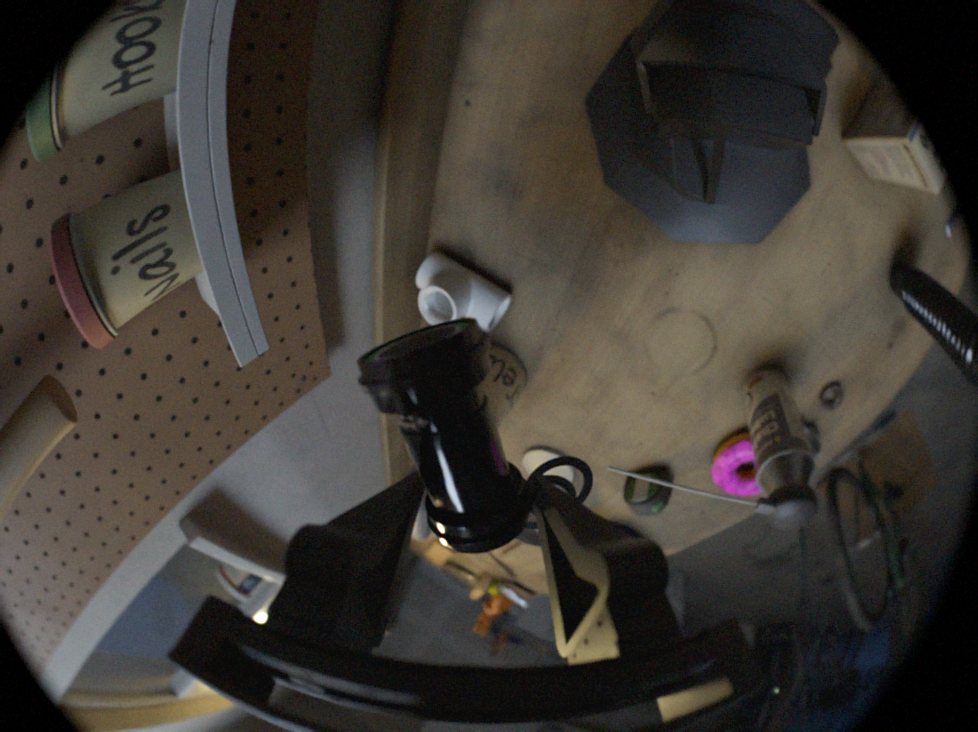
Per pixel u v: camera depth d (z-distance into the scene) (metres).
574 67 0.172
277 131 0.142
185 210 0.082
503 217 0.313
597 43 0.145
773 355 0.221
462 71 0.218
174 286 0.101
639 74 0.080
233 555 0.296
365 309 0.386
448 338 0.089
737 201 0.129
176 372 0.170
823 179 0.101
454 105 0.250
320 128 0.184
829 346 0.170
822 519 0.891
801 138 0.054
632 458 0.409
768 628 1.518
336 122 0.192
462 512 0.113
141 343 0.133
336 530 0.078
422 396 0.091
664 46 0.058
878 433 0.533
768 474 0.166
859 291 0.121
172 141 0.077
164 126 0.074
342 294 0.334
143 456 0.158
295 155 0.168
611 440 0.413
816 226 0.130
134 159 0.070
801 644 1.346
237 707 0.509
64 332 0.072
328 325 0.340
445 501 0.113
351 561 0.066
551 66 0.181
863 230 0.091
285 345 0.269
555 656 2.032
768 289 0.195
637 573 0.062
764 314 0.209
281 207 0.187
